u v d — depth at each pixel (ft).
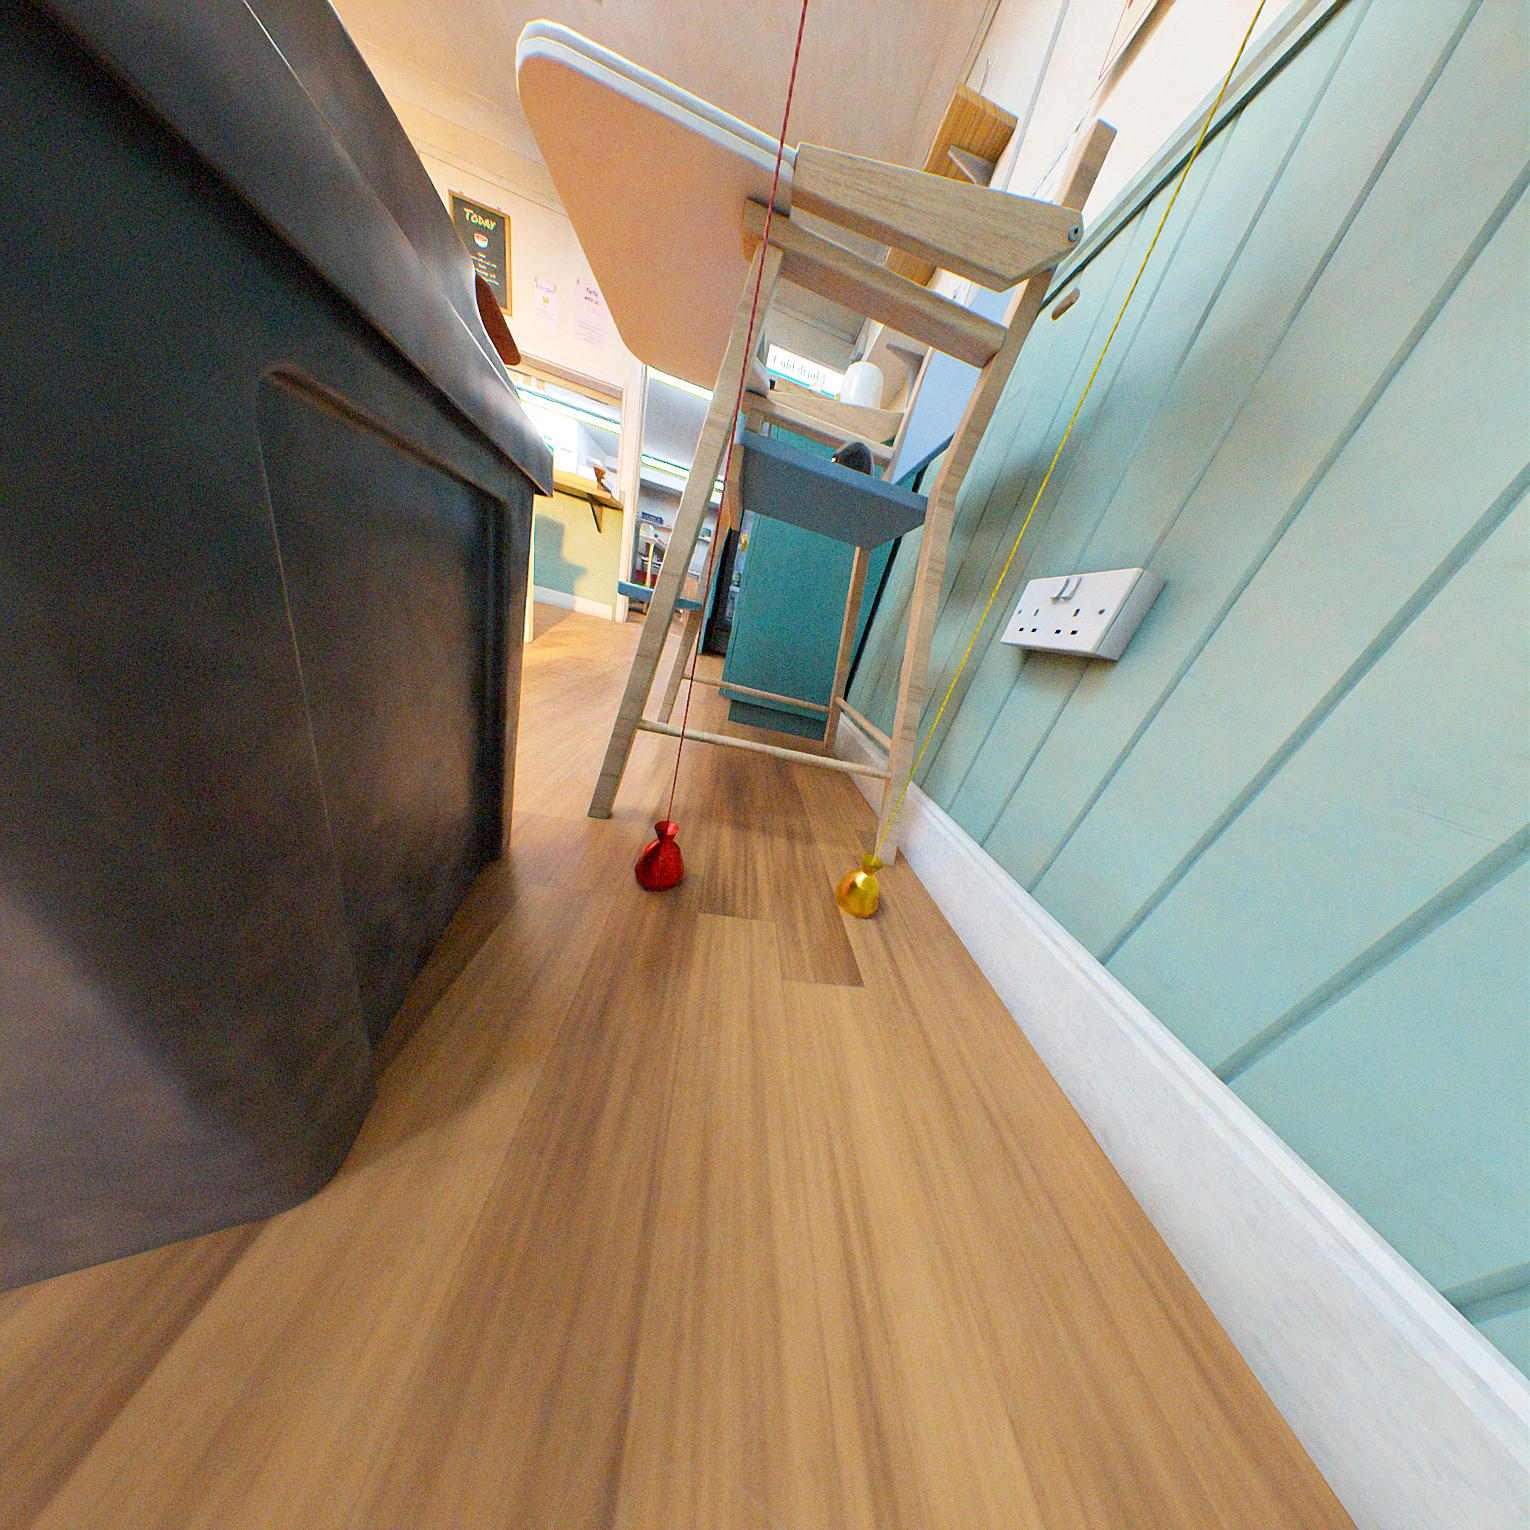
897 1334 0.647
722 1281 0.651
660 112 1.024
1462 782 0.652
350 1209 0.621
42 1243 0.465
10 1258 0.462
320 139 0.307
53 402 0.223
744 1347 0.597
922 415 2.103
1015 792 1.581
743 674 3.737
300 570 0.455
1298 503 0.926
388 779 0.699
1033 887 1.423
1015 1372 0.642
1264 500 0.985
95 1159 0.419
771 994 1.176
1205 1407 0.660
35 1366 0.461
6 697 0.229
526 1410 0.511
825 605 3.528
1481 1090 0.588
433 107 6.523
